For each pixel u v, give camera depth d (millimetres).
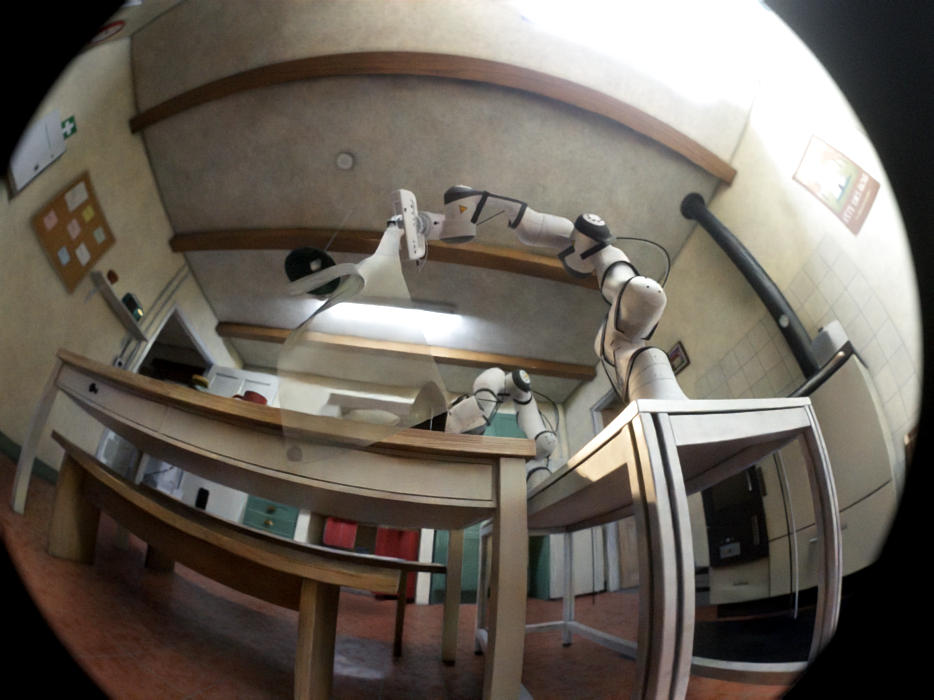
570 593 1039
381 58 1026
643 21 643
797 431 237
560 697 434
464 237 852
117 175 1034
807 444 226
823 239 573
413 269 2387
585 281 2190
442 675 662
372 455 613
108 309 1339
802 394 539
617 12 655
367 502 644
